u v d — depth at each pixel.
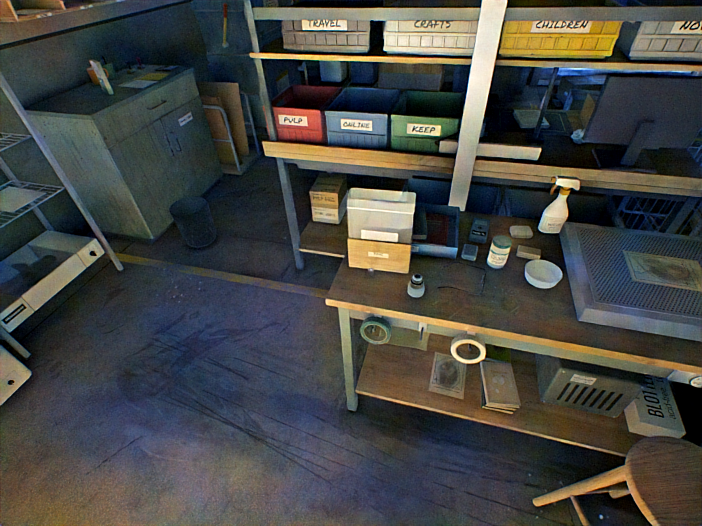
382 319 1.207
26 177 2.294
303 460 1.586
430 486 1.495
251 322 2.164
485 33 1.266
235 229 2.859
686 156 1.680
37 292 2.040
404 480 1.515
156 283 2.440
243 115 3.503
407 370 1.687
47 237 2.356
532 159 1.580
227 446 1.642
